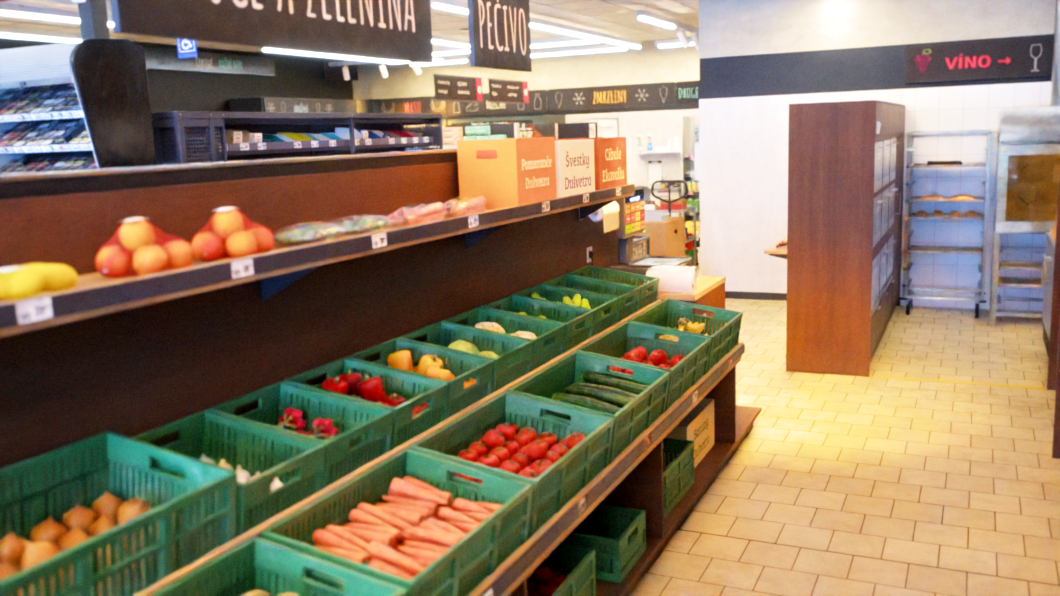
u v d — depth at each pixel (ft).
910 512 13.751
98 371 7.473
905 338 24.749
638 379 11.958
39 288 6.173
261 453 8.062
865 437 17.095
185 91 42.508
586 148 14.140
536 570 10.456
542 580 10.409
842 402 19.289
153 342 7.965
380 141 21.941
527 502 8.138
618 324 14.121
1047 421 17.610
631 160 47.534
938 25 27.437
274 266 7.778
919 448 16.418
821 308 21.329
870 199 20.491
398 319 11.357
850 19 28.409
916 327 26.014
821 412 18.673
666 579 11.981
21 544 6.486
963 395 19.462
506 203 12.172
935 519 13.479
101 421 7.518
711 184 31.051
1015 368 21.399
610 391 11.455
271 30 9.456
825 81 29.009
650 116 46.732
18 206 6.793
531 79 49.080
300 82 49.660
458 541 7.071
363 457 8.419
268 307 9.250
